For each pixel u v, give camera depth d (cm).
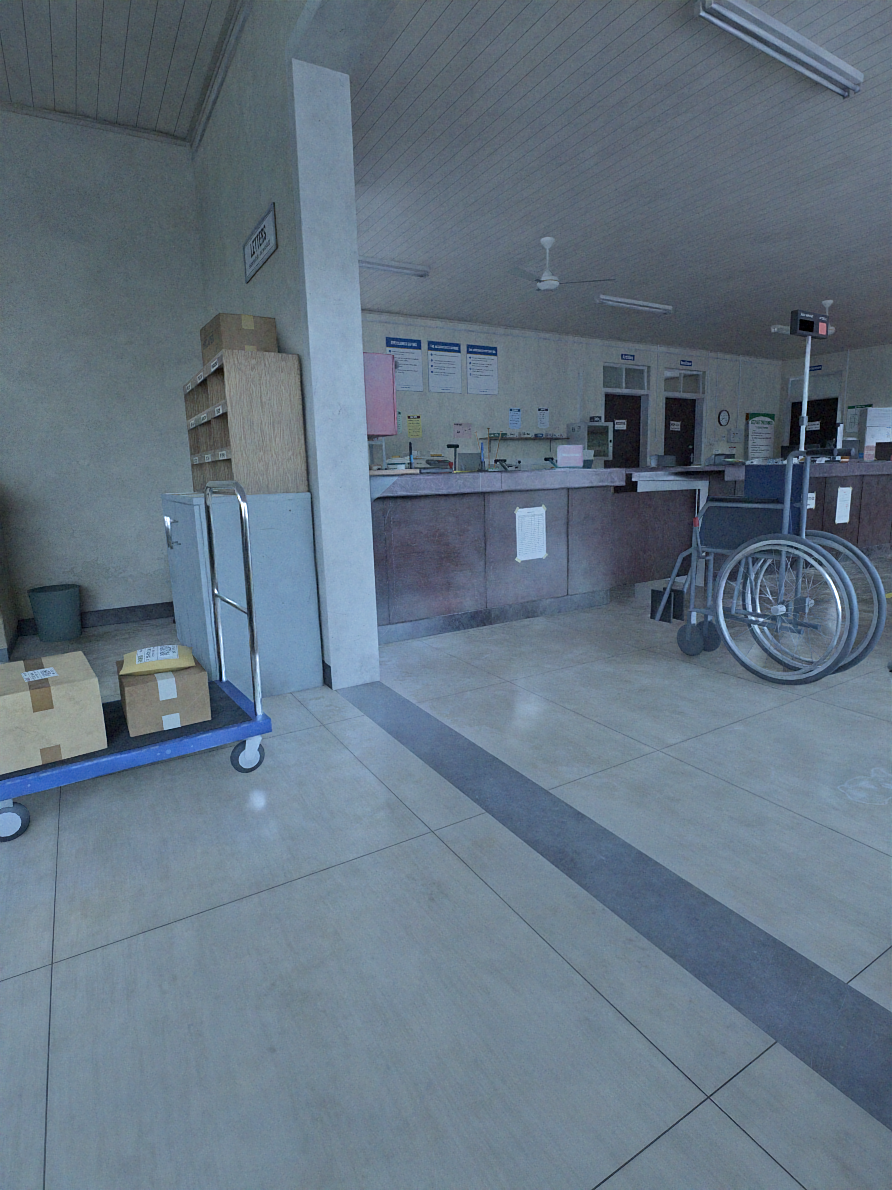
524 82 320.2
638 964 109.5
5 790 147.5
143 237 361.4
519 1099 86.1
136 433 375.2
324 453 238.9
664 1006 100.6
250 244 280.2
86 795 174.2
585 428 919.6
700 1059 91.1
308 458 248.1
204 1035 97.4
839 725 206.7
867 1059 89.8
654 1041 94.4
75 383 355.2
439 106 339.9
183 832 154.9
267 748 202.2
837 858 137.0
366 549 253.8
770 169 421.4
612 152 395.3
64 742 158.0
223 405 233.1
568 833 150.3
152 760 166.2
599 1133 81.1
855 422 1102.3
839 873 131.9
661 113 351.4
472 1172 76.9
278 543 242.5
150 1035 97.5
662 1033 95.7
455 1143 80.5
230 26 269.3
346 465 244.2
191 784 179.4
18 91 310.4
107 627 376.1
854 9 269.1
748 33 278.9
